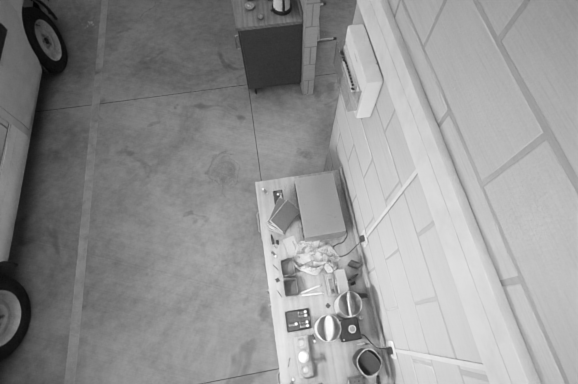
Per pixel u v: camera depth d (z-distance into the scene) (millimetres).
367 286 1963
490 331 786
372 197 1676
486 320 795
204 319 2751
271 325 2738
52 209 3123
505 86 664
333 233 2004
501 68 668
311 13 2745
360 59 1325
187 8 4226
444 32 843
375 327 1907
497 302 748
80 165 3312
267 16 2913
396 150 1276
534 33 579
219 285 2862
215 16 4173
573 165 542
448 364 1098
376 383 1783
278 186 2258
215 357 2638
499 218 740
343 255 2067
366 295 1913
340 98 2027
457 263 890
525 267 682
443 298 1067
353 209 2123
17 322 2607
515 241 700
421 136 990
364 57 1330
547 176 596
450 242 911
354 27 1397
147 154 3370
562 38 529
